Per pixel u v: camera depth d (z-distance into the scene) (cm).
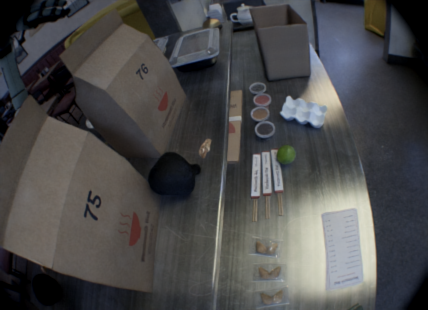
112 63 36.5
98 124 43.7
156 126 47.3
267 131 69.7
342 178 56.4
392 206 115.0
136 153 51.1
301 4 159.0
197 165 44.0
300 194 58.4
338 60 205.6
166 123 50.9
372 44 208.6
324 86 76.4
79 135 27.6
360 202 51.0
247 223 58.8
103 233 26.8
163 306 32.5
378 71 180.8
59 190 22.9
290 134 69.6
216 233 37.5
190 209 41.4
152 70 44.5
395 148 134.4
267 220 57.6
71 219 22.9
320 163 61.1
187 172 38.7
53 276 41.3
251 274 51.1
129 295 35.0
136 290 32.1
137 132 43.5
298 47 70.6
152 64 44.5
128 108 38.9
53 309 35.8
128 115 38.9
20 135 20.0
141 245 34.8
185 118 55.0
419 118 136.1
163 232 40.4
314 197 56.6
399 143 134.8
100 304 34.9
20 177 19.8
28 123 21.4
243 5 117.8
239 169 68.4
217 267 35.0
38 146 22.9
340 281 42.2
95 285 37.6
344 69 195.5
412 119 139.0
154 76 45.1
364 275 40.5
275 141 69.9
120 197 31.7
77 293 37.3
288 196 59.2
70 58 29.6
